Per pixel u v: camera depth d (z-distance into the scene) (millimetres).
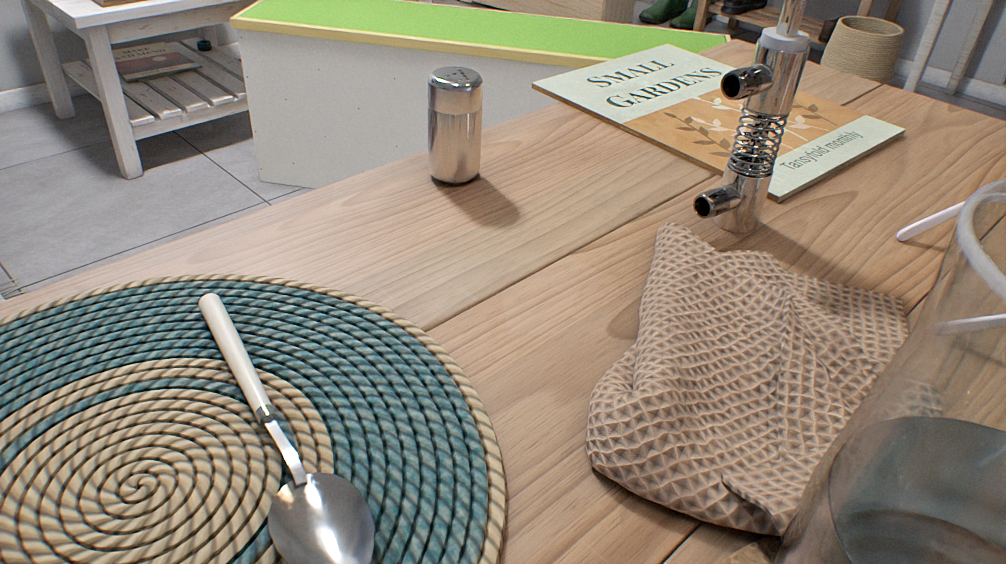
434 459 345
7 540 300
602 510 334
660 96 717
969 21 2800
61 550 298
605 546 319
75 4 1820
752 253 488
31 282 1655
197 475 332
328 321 422
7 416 355
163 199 1967
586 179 586
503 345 421
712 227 536
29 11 2127
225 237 495
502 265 485
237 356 379
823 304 463
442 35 1778
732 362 396
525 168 596
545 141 638
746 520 319
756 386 386
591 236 519
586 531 324
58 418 354
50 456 336
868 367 400
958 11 2813
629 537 323
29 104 2384
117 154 2015
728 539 325
